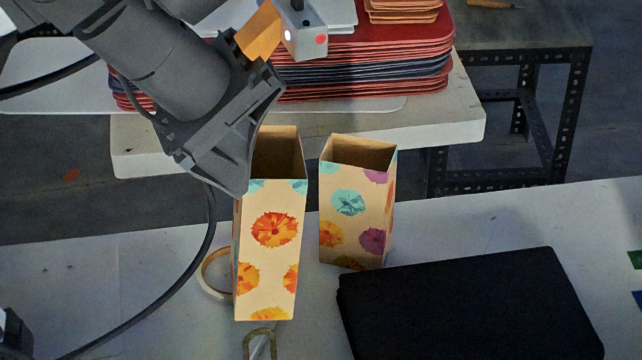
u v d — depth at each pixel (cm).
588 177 248.2
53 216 237.9
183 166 71.1
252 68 71.3
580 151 256.0
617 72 283.1
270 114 142.0
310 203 241.1
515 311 108.4
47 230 234.2
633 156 254.4
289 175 89.6
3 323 86.5
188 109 70.4
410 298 109.9
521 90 250.9
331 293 115.6
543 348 104.5
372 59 140.4
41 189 245.4
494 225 124.3
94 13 65.2
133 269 118.7
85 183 247.1
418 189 244.9
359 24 141.4
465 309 108.7
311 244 121.8
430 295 110.2
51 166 252.1
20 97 144.9
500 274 112.7
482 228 123.9
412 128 140.0
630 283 116.7
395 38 138.7
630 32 299.2
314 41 68.5
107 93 145.6
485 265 113.7
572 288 111.0
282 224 82.8
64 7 61.6
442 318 107.7
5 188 245.7
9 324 87.4
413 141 141.6
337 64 140.7
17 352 80.4
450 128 141.1
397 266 113.7
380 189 109.1
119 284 116.7
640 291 115.6
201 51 69.2
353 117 141.4
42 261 119.6
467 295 110.2
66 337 110.5
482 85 278.5
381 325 107.0
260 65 70.9
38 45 155.4
